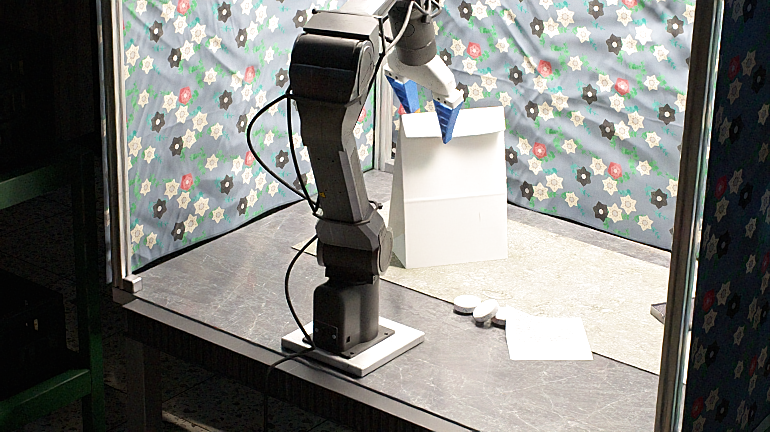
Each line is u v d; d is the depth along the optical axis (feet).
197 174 8.080
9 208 14.629
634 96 8.119
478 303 7.571
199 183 8.106
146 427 7.953
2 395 7.971
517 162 8.663
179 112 7.873
